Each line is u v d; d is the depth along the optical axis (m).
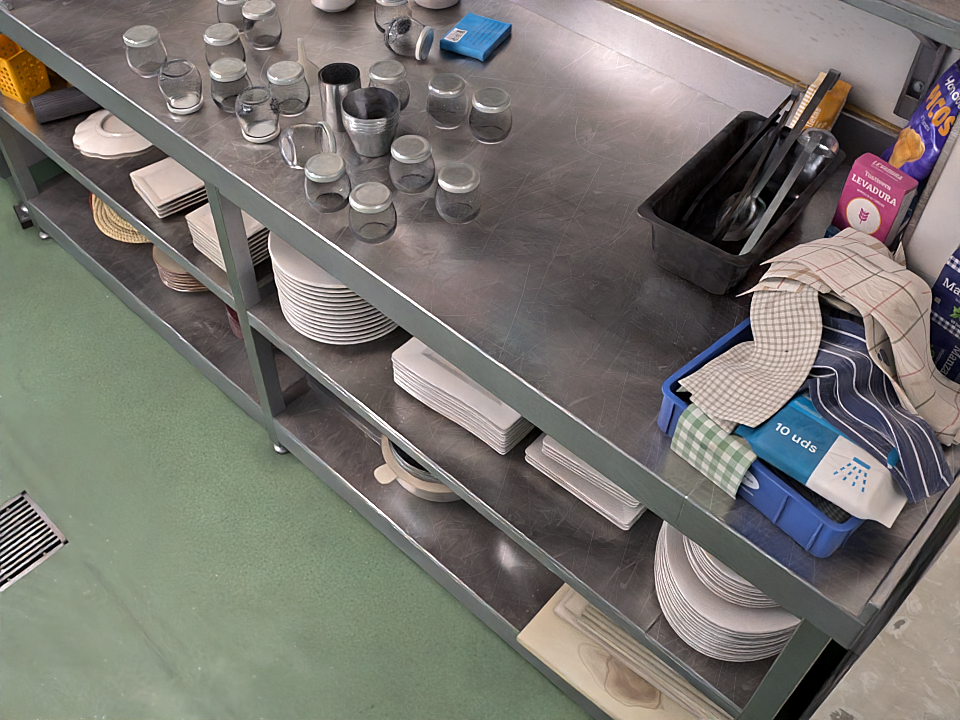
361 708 1.860
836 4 1.416
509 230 1.416
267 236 1.918
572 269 1.363
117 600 2.003
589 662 1.745
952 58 1.337
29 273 2.651
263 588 2.027
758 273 1.363
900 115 1.430
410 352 1.683
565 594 1.835
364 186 1.363
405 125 1.587
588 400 1.207
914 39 1.361
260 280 1.921
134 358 2.449
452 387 1.631
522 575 1.883
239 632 1.960
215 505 2.162
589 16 1.742
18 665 1.903
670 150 1.550
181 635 1.954
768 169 1.411
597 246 1.396
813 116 1.475
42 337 2.493
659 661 1.703
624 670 1.735
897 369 1.079
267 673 1.904
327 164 1.395
